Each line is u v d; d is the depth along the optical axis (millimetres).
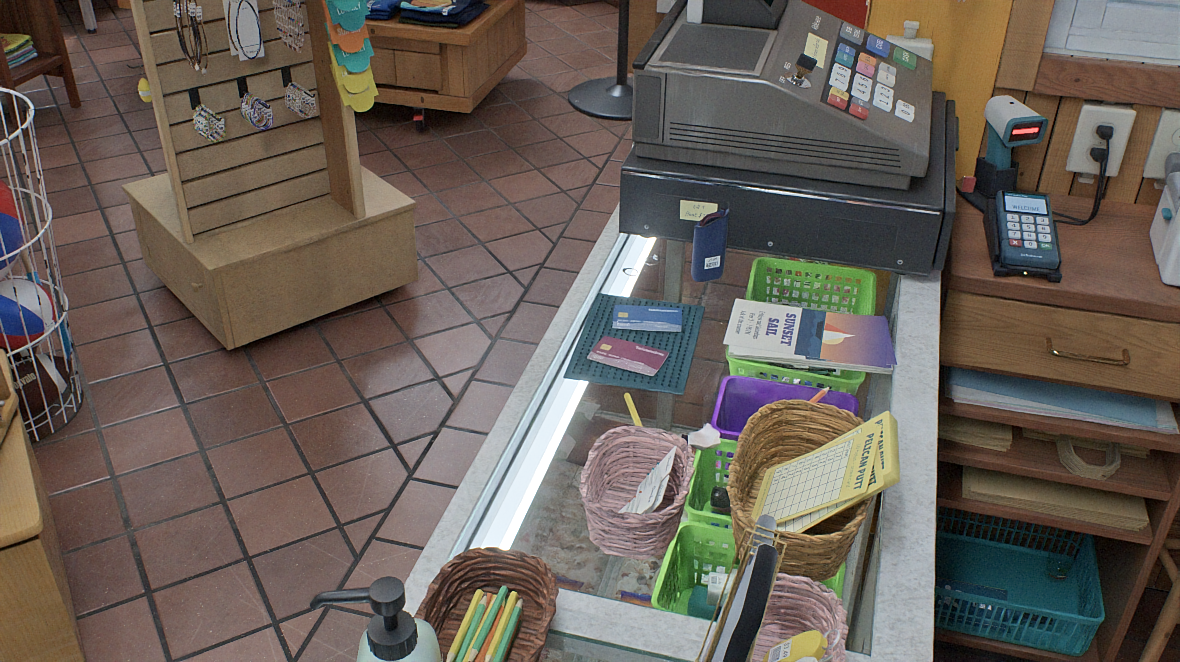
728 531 1274
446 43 3926
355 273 3045
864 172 1413
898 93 1502
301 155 2944
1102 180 1746
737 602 651
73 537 2374
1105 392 1825
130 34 5087
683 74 1399
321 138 2960
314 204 3039
